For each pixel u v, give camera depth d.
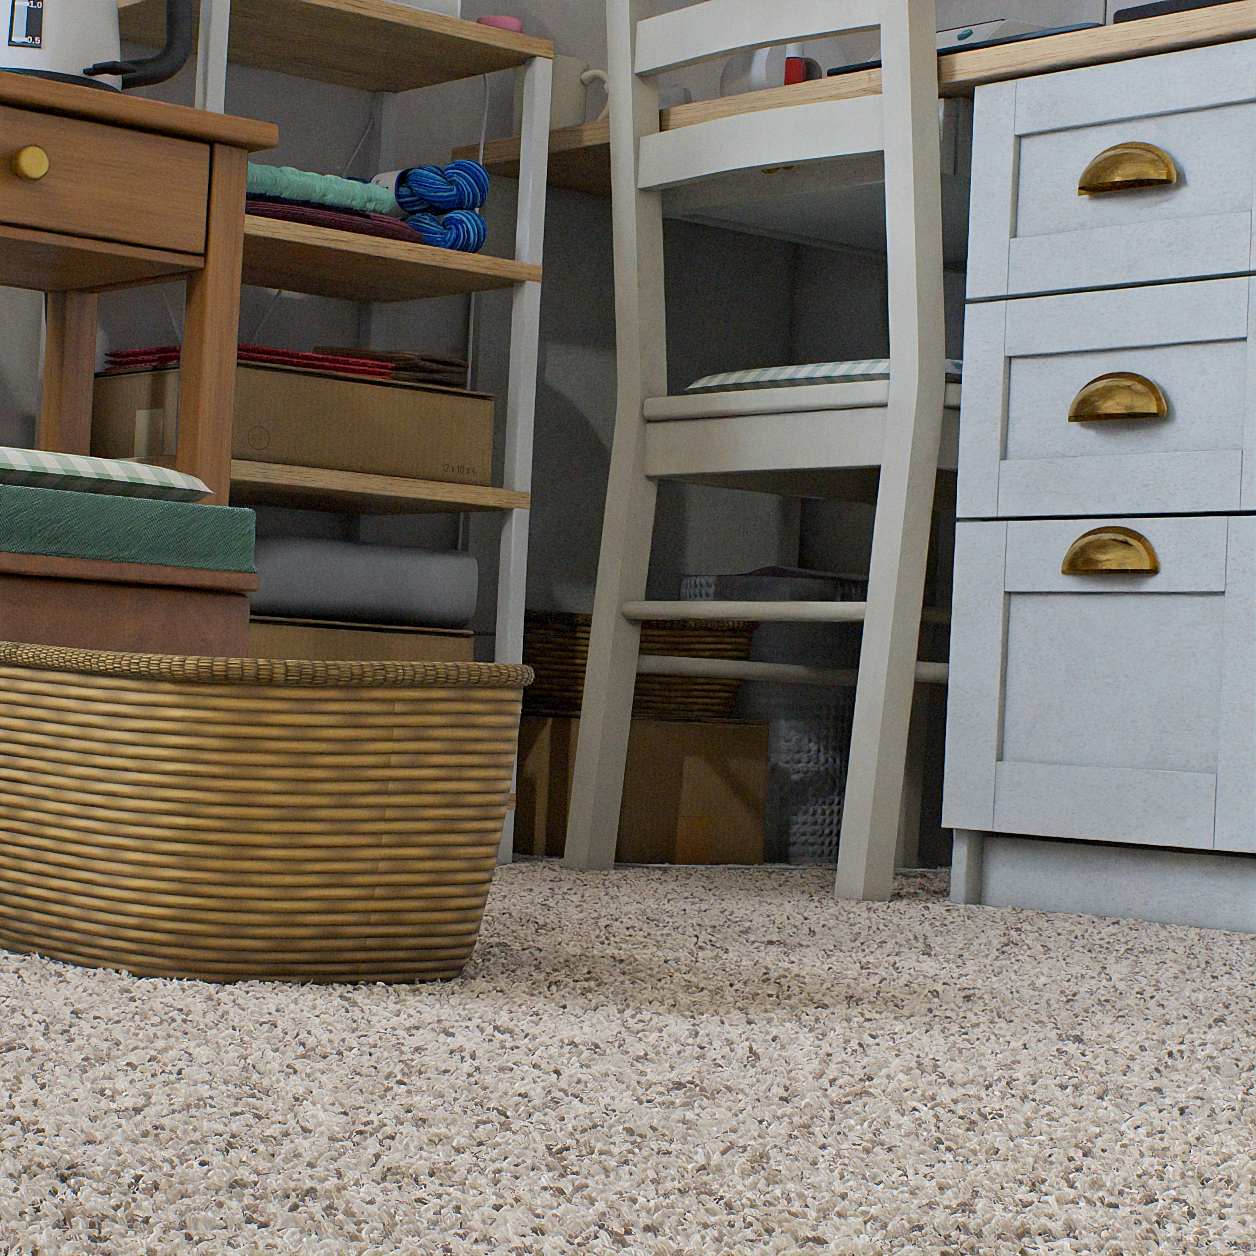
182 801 1.501
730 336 3.351
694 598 3.185
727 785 3.015
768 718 3.139
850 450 2.634
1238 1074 1.310
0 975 1.526
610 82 2.857
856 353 3.328
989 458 2.530
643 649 2.948
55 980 1.493
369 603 2.773
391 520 3.111
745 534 3.369
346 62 2.926
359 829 1.528
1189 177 2.391
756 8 2.685
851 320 3.338
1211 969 1.932
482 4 3.182
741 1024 1.457
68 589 1.800
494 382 3.132
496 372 3.134
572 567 3.204
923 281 2.566
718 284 3.338
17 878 1.618
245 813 1.497
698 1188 0.937
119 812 1.527
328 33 2.802
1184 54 2.391
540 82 2.857
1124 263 2.428
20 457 1.810
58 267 2.434
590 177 3.123
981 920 2.347
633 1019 1.425
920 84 2.562
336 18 2.738
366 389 2.737
